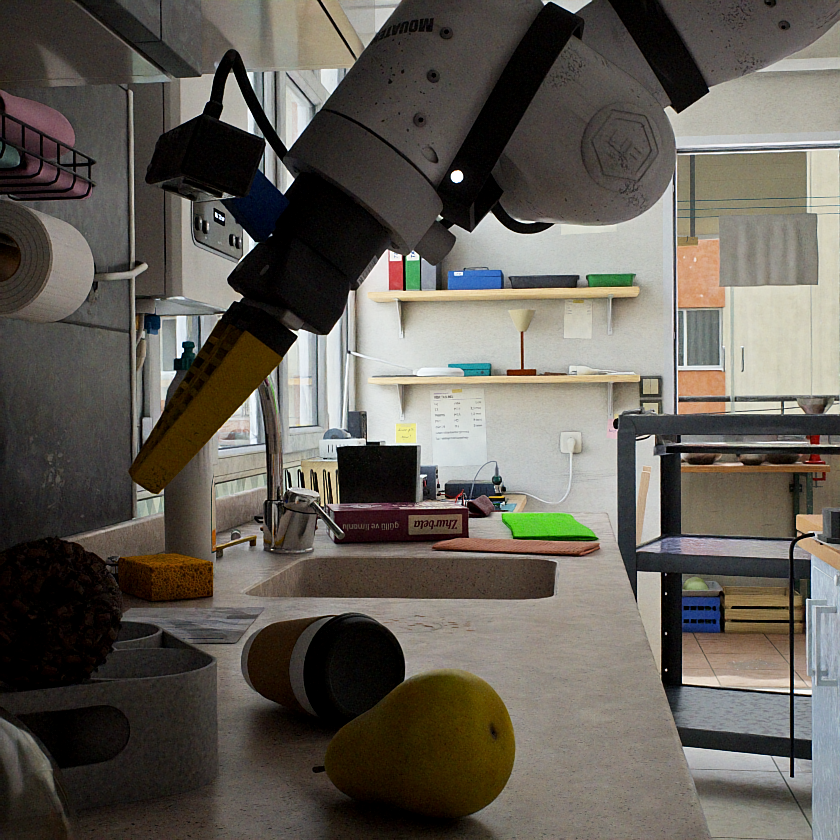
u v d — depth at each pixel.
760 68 0.687
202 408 0.571
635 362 4.772
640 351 4.769
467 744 0.545
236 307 0.610
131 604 1.208
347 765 0.580
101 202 1.490
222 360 0.565
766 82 4.699
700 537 3.969
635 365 4.772
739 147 4.767
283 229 0.578
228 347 0.572
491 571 1.562
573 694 0.815
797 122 4.687
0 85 0.802
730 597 6.002
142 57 0.742
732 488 6.347
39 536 1.311
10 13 0.657
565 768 0.649
